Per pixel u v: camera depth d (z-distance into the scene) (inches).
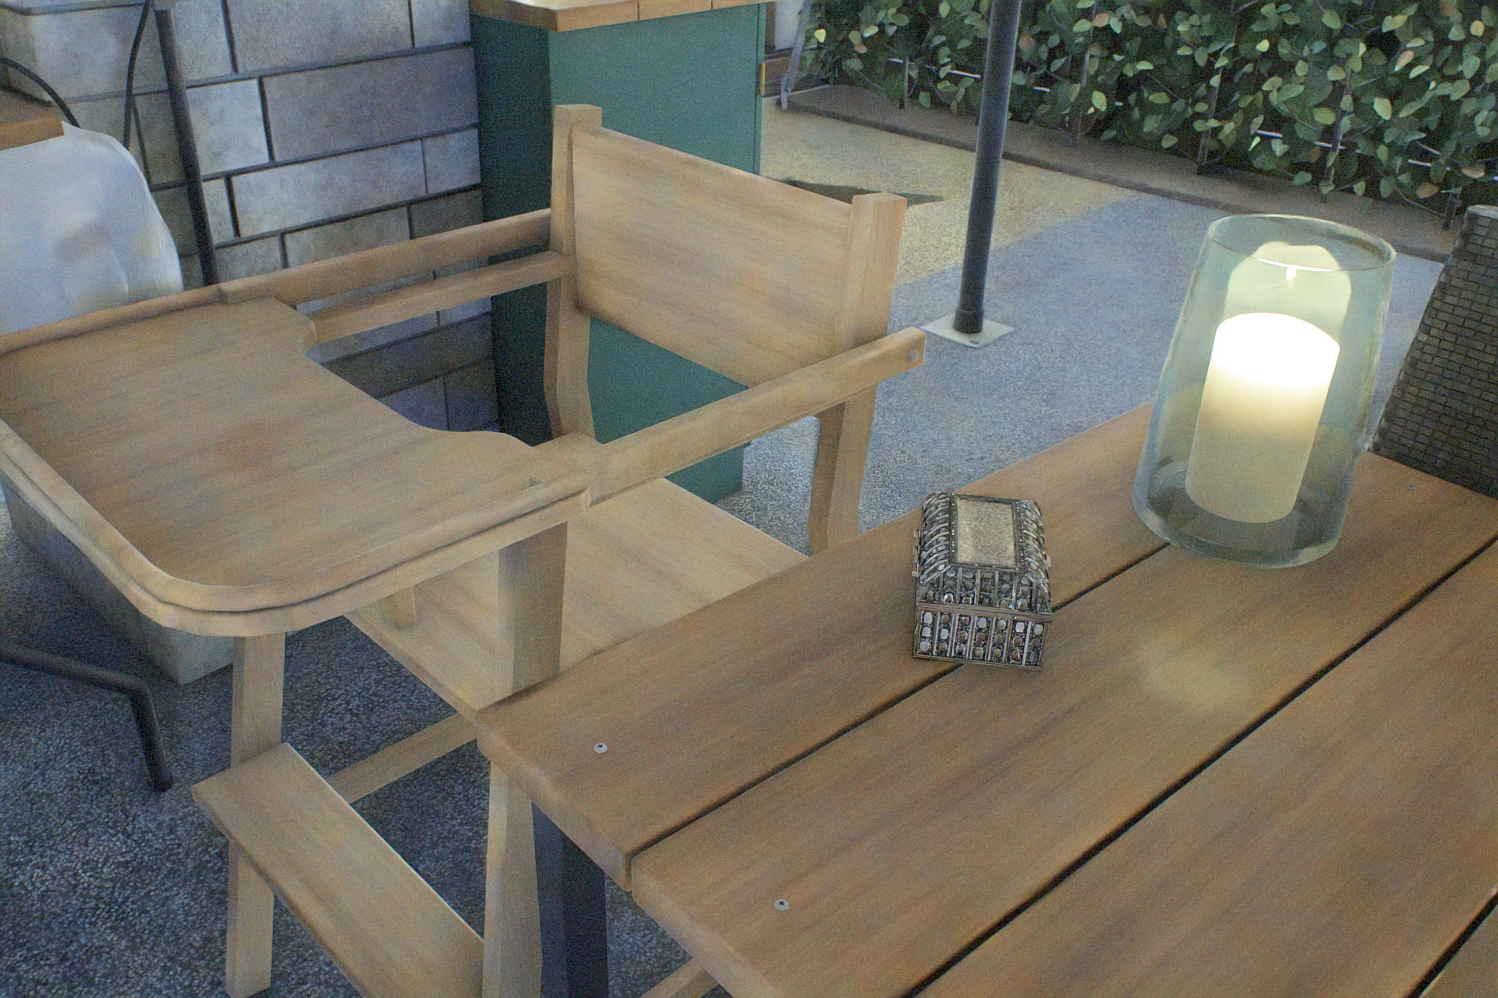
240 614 27.91
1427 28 147.98
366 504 32.09
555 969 30.95
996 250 146.43
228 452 34.14
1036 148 181.93
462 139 75.13
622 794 25.68
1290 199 163.44
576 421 54.65
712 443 36.20
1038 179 172.49
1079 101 179.35
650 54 74.84
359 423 35.94
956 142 184.86
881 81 199.43
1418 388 38.91
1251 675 29.67
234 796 48.39
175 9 60.85
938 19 192.33
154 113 61.74
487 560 45.76
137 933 58.92
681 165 44.85
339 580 28.62
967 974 22.10
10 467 33.40
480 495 32.65
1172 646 30.57
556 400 53.42
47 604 81.13
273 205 67.90
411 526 31.24
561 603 35.82
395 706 73.46
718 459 93.04
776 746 27.07
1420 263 146.79
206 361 39.26
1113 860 24.52
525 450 34.83
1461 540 35.27
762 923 22.91
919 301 131.71
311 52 66.48
